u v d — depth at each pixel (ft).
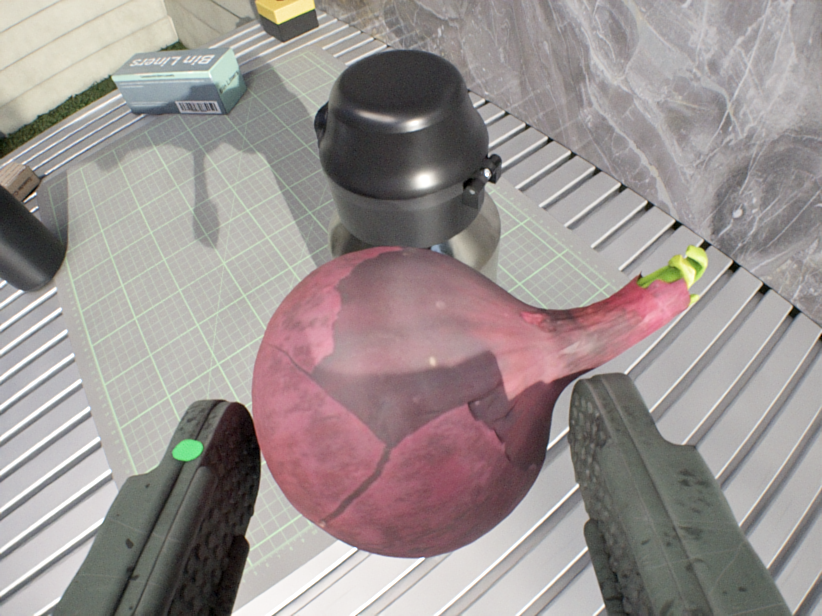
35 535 1.120
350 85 0.469
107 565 0.219
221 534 0.296
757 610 0.169
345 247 0.616
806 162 1.007
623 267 1.391
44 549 1.063
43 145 2.078
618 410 0.291
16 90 6.413
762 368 1.164
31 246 1.433
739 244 1.310
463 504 0.284
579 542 0.996
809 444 1.046
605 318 0.312
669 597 0.187
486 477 0.285
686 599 0.183
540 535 1.049
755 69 0.985
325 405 0.273
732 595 0.177
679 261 0.303
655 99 1.270
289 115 1.926
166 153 1.880
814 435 1.061
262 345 0.334
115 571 0.215
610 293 1.327
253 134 1.880
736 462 1.081
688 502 0.223
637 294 0.311
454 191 0.498
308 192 1.657
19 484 1.163
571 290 1.344
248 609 0.975
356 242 0.602
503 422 0.288
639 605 0.226
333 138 0.490
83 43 6.682
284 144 1.821
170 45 7.602
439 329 0.286
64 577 1.023
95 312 1.460
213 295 1.450
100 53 6.976
